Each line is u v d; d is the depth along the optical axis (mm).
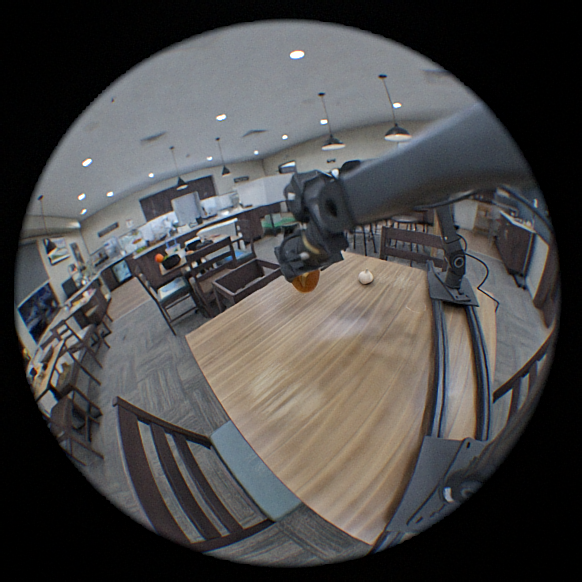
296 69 1083
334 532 326
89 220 3473
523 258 1079
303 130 3823
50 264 1522
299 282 436
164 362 1523
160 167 3417
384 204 122
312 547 254
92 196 2355
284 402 371
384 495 155
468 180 56
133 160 2171
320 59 863
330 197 184
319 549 235
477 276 1590
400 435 244
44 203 817
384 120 2894
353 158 4355
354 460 232
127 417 275
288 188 268
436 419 220
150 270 2960
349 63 886
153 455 730
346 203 160
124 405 294
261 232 4414
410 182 91
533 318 725
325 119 3059
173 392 1216
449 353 349
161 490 509
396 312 527
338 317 572
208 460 755
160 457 262
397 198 109
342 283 730
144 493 121
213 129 2506
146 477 166
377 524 105
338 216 187
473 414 200
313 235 258
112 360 1619
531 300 881
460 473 89
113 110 604
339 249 255
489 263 1730
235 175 6594
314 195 243
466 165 50
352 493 178
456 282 460
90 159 1116
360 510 143
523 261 1091
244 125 2761
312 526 382
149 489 141
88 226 3511
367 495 166
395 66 711
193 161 4201
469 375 276
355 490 181
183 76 730
